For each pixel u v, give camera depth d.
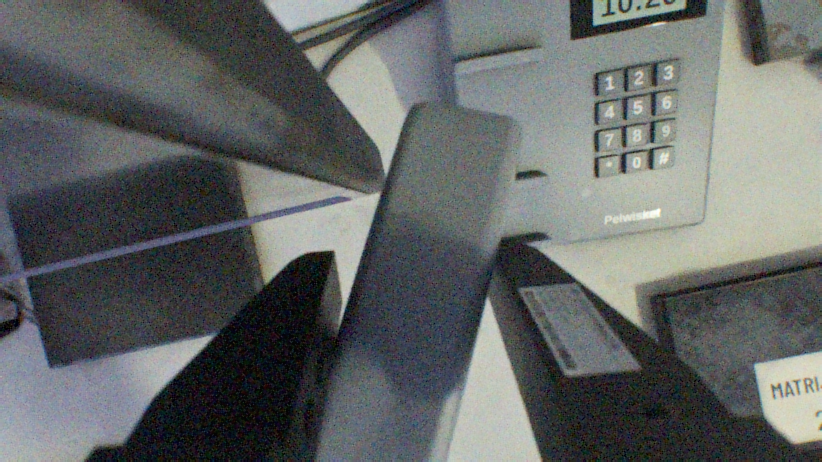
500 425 0.330
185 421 0.079
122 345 0.335
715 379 0.297
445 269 0.119
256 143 0.060
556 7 0.247
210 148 0.056
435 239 0.122
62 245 0.122
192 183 0.073
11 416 0.361
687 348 0.298
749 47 0.303
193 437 0.069
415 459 0.112
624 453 0.063
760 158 0.306
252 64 0.053
